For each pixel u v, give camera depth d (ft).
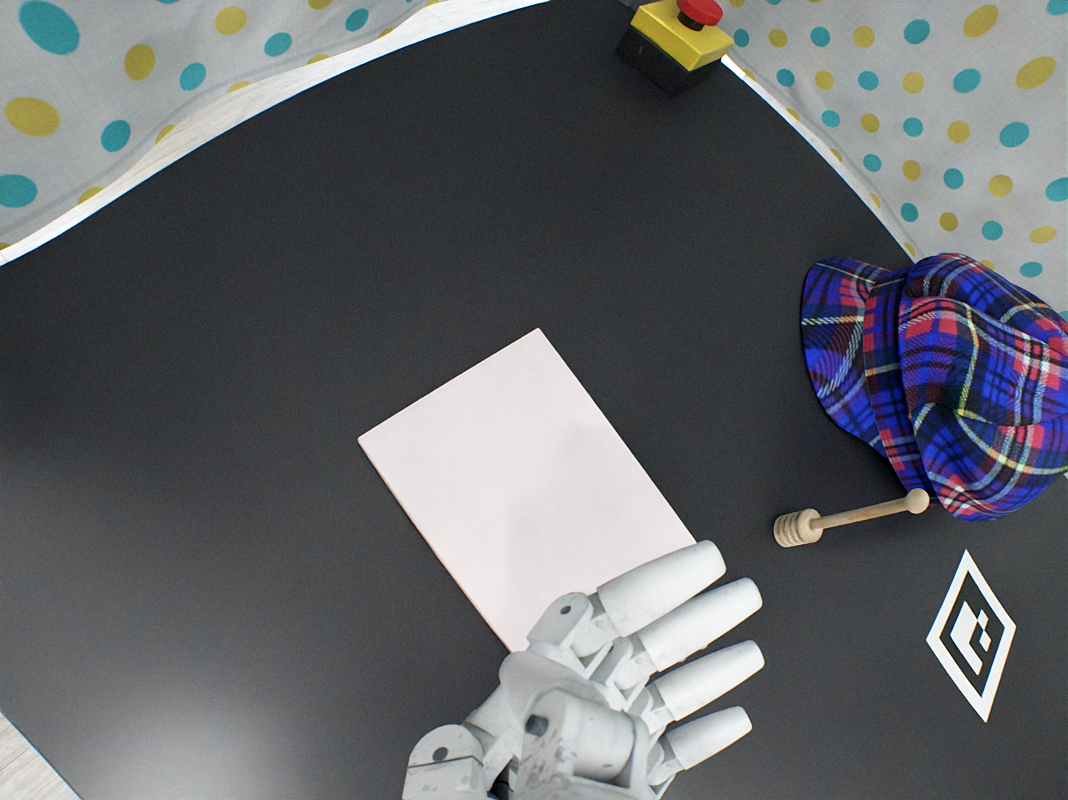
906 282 1.128
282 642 0.736
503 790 0.315
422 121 1.126
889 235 1.567
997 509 0.967
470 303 1.014
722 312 1.194
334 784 0.680
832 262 1.351
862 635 1.043
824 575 1.060
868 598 1.079
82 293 0.787
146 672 0.648
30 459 0.681
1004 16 1.060
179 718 0.641
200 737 0.642
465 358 0.976
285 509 0.804
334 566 0.800
